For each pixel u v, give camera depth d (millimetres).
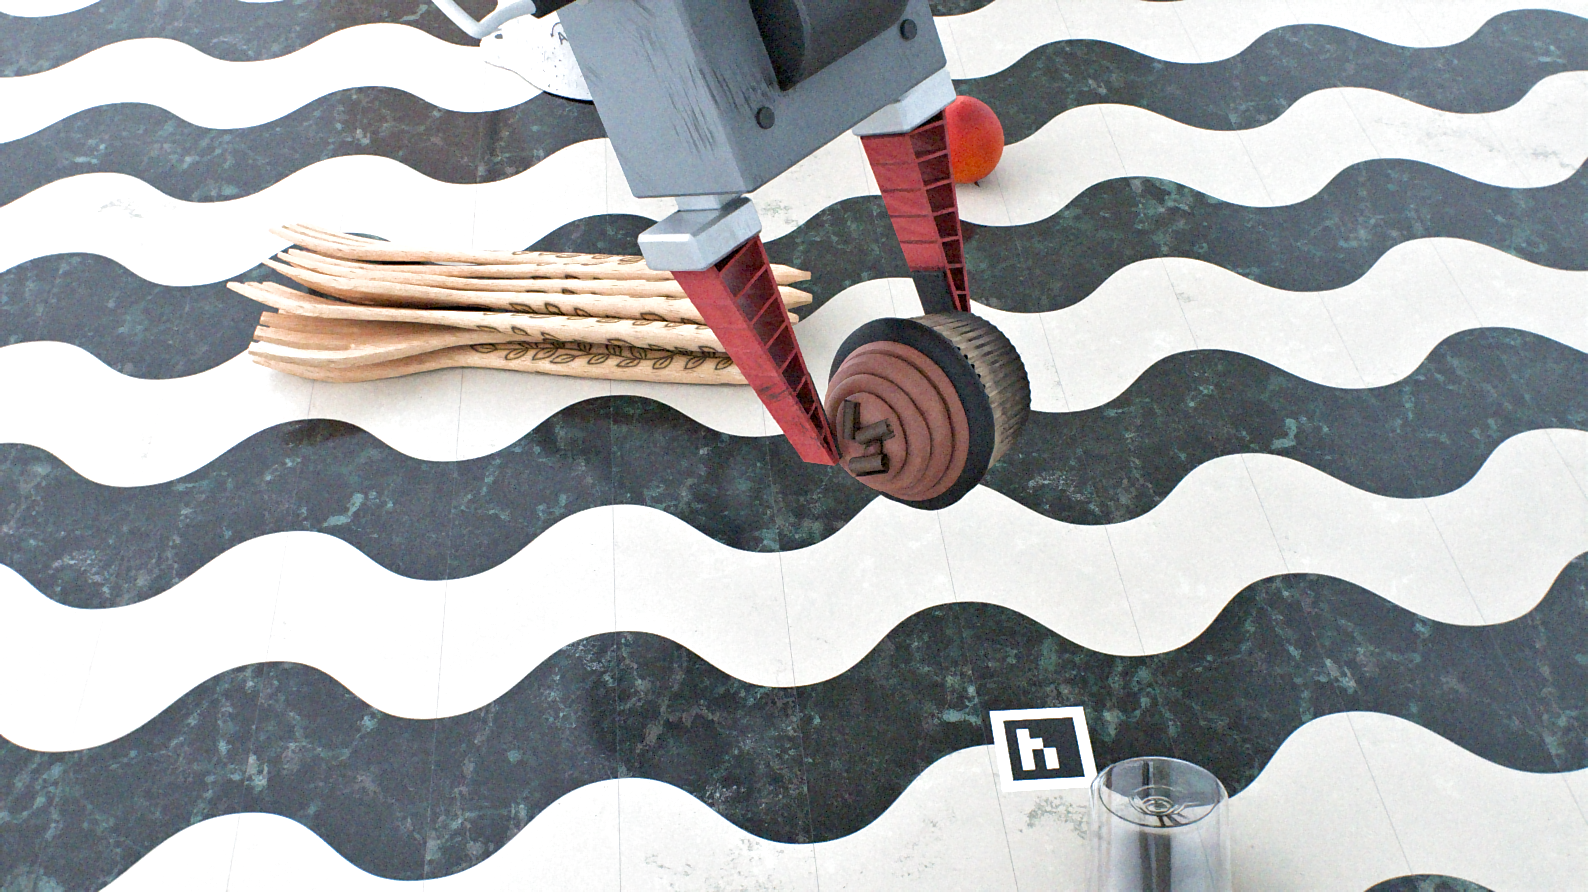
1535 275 949
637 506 829
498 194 1022
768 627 772
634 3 438
